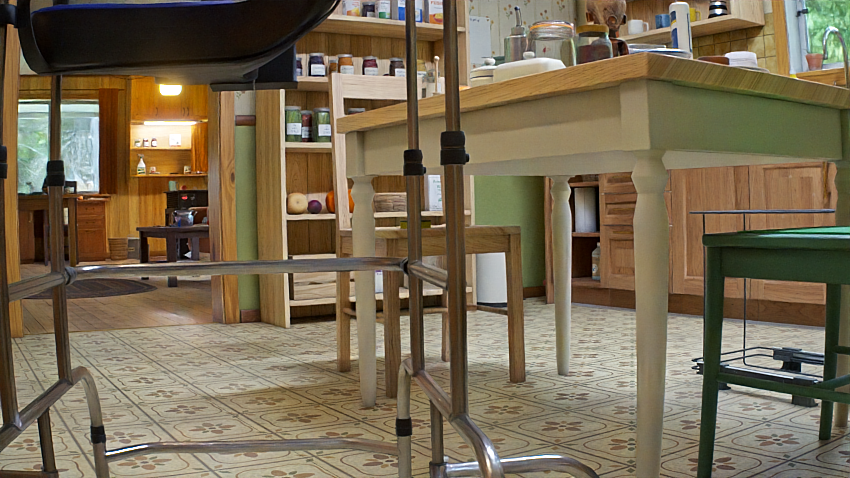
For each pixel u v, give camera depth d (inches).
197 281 259.80
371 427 79.45
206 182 438.94
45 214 356.36
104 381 100.08
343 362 108.15
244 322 158.19
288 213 158.53
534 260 194.38
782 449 64.20
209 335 141.75
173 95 385.72
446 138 32.54
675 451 66.84
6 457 64.53
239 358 118.73
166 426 78.75
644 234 54.12
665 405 83.38
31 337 136.16
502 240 98.56
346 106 168.90
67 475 61.16
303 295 152.55
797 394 51.08
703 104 57.35
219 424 80.20
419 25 163.99
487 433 76.26
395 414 84.63
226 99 155.75
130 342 132.96
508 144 67.00
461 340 32.82
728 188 137.82
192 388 97.32
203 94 427.99
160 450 49.43
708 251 57.65
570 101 60.67
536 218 194.60
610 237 162.62
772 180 129.77
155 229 247.28
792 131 63.35
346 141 88.29
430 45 178.96
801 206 125.03
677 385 92.53
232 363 114.62
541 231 195.38
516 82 63.28
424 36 173.76
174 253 238.97
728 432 71.16
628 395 89.12
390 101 174.08
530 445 71.61
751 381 54.71
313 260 46.59
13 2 133.40
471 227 96.56
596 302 170.12
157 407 86.84
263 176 156.45
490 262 175.82
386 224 173.84
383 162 83.69
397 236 92.29
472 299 170.86
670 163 75.27
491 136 68.83
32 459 64.69
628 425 76.48
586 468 39.01
